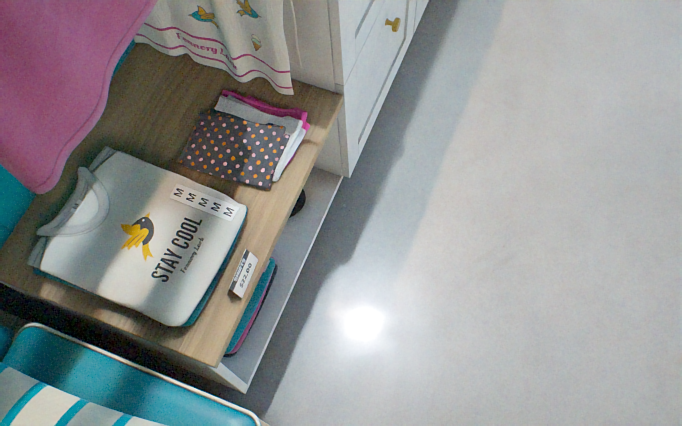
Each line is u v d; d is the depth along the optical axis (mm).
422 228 1560
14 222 1071
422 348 1444
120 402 971
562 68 1741
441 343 1448
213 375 1167
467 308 1479
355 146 1438
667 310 1468
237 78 1124
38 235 1072
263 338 1351
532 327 1458
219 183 1105
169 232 1037
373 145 1655
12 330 1045
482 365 1426
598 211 1570
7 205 1040
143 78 1196
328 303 1489
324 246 1546
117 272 1007
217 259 1016
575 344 1441
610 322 1460
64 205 1066
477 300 1486
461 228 1559
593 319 1463
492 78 1732
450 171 1621
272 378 1423
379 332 1460
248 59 1083
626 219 1560
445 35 1792
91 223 1047
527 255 1528
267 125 1113
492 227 1558
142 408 967
